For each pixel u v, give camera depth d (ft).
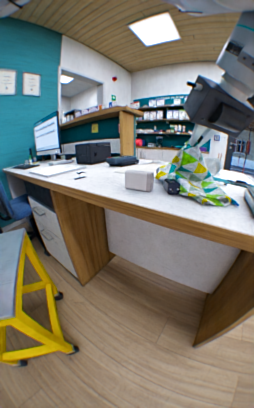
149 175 0.977
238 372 0.724
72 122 3.250
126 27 3.272
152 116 8.106
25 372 0.806
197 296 2.262
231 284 1.313
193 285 2.093
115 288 2.599
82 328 1.755
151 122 8.929
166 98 7.605
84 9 2.000
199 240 1.760
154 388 0.851
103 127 3.317
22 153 4.271
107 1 1.746
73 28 2.963
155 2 1.755
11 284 0.785
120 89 7.766
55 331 1.224
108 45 4.614
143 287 2.612
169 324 1.818
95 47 4.682
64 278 2.748
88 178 1.485
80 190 1.121
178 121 7.761
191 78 6.183
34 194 2.159
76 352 1.333
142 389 0.852
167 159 8.247
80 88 10.339
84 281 2.587
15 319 0.588
